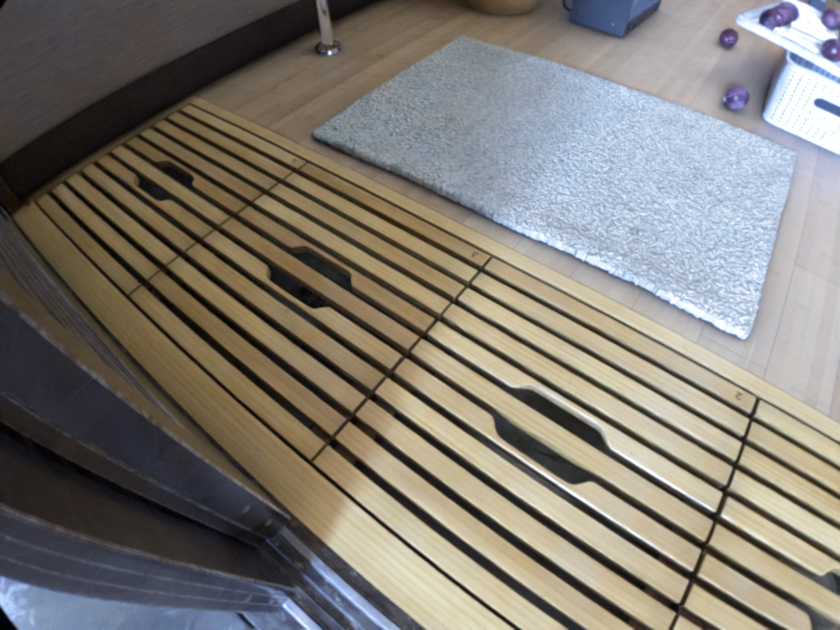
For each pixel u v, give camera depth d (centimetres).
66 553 15.2
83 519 17.0
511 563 43.4
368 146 81.2
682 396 53.5
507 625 40.1
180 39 90.0
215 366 56.9
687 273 63.6
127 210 77.3
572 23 117.2
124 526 20.3
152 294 66.0
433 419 52.4
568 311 61.2
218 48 97.5
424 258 67.7
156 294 66.0
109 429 20.9
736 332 57.7
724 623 39.0
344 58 105.5
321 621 40.3
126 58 82.9
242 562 34.1
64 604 39.9
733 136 83.6
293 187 78.3
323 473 52.2
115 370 31.9
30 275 33.4
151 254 69.0
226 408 53.4
